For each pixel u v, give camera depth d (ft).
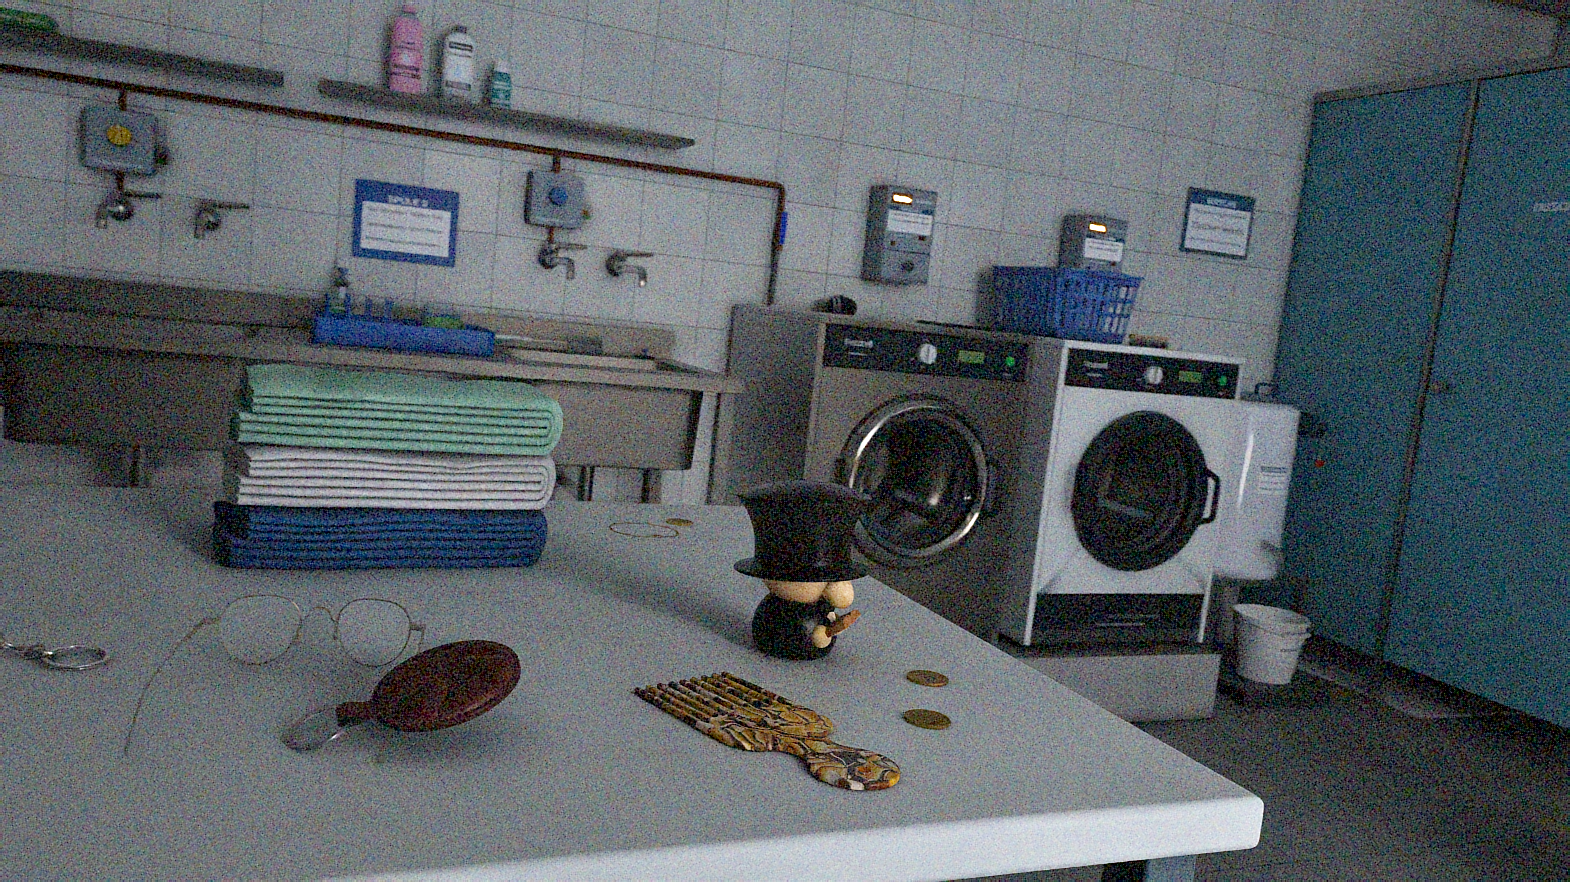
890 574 10.112
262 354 8.060
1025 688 2.583
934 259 12.241
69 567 2.745
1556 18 15.151
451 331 8.989
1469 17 14.587
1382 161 12.966
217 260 9.700
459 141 10.282
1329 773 10.398
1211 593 12.436
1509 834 9.477
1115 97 12.802
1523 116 11.528
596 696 2.248
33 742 1.805
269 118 9.696
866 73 11.650
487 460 3.105
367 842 1.599
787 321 10.142
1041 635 10.904
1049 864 1.929
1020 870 1.910
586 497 10.153
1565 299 11.052
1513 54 14.960
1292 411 12.583
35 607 2.436
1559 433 11.034
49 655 2.148
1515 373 11.451
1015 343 10.243
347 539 2.951
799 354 9.865
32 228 9.186
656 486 11.225
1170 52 12.989
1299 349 13.868
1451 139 12.218
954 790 1.982
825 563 2.565
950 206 12.223
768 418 10.424
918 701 2.418
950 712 2.372
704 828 1.743
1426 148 12.478
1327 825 9.238
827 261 11.781
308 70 9.754
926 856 1.831
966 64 12.056
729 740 2.067
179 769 1.762
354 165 9.989
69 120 9.177
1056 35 12.410
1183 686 11.353
